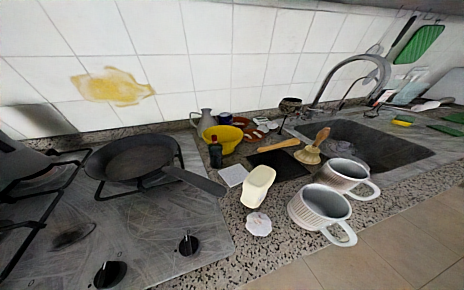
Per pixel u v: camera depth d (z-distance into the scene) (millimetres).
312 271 804
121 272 218
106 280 202
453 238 941
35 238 273
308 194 321
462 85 871
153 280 222
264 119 706
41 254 251
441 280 770
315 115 787
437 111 835
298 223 291
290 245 265
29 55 358
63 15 330
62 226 291
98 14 345
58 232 282
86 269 234
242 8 419
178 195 352
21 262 242
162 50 432
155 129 612
